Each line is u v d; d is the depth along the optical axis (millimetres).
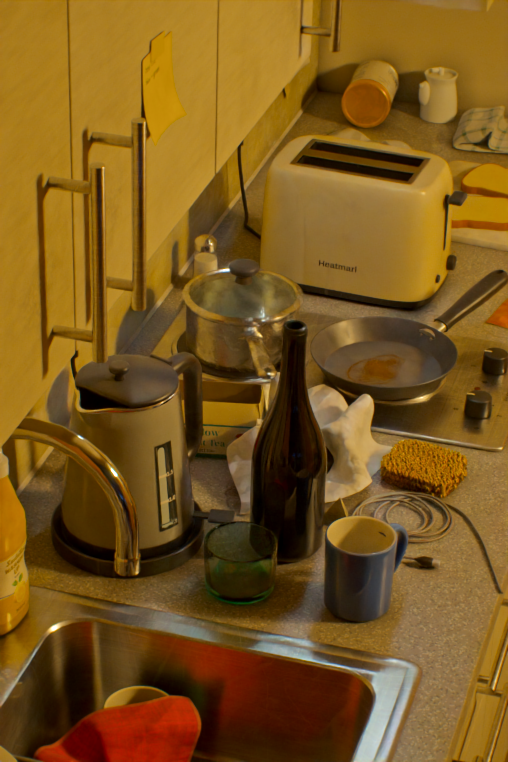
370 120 3444
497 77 3499
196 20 1768
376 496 2424
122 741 2106
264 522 2273
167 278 2885
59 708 2222
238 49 1919
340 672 2128
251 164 3243
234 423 2468
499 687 2829
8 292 1431
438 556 2319
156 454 2218
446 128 3465
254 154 3251
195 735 2150
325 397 2568
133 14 1597
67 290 1554
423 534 2351
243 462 2426
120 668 2211
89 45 1509
